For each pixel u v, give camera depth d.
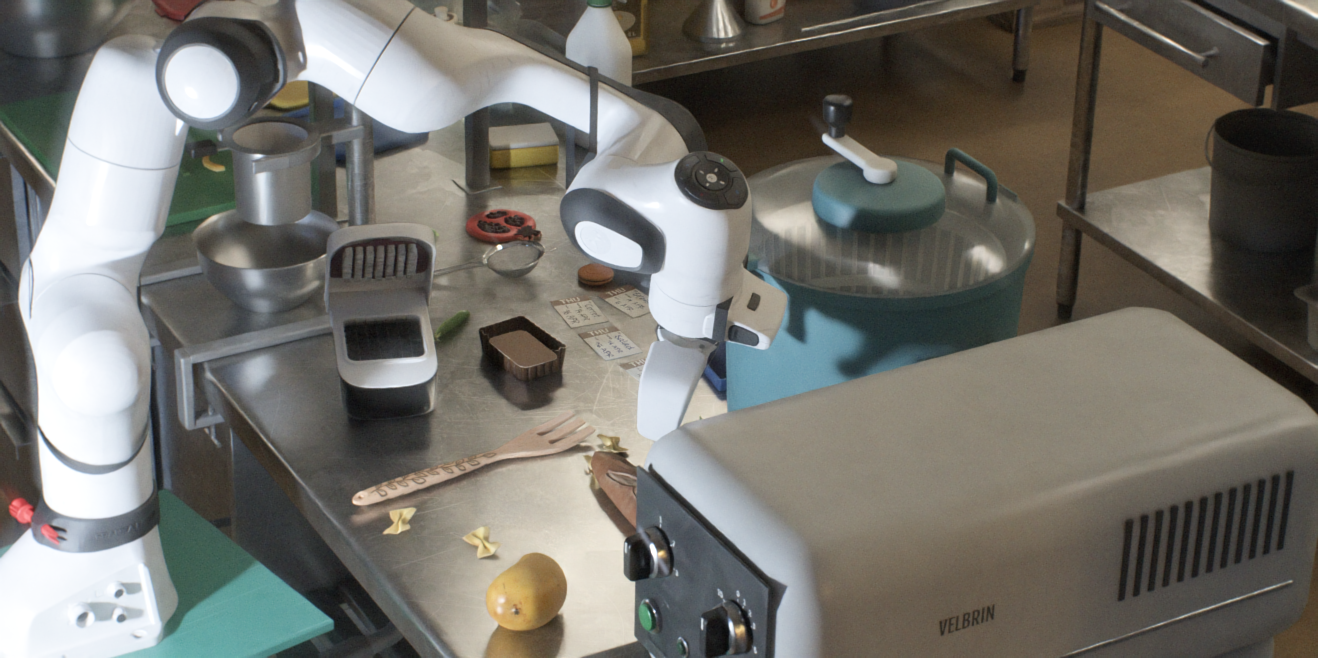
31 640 2.807
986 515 2.290
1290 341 4.815
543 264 3.531
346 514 2.988
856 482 2.313
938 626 2.284
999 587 2.301
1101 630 2.389
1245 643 2.506
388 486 3.011
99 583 2.821
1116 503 2.341
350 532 2.957
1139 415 2.425
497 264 3.527
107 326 2.662
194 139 3.809
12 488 4.320
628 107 2.666
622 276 3.506
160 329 3.389
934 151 6.080
